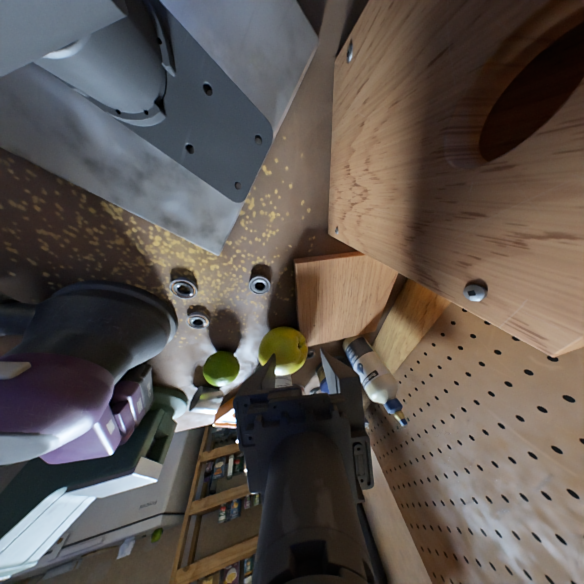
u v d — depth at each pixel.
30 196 0.128
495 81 0.055
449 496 0.239
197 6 0.093
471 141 0.066
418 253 0.085
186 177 0.135
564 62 0.098
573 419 0.135
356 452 0.131
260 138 0.129
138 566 1.475
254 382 0.144
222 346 0.281
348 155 0.129
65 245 0.151
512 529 0.176
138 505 1.373
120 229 0.154
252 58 0.108
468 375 0.205
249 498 1.618
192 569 1.265
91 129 0.110
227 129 0.118
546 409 0.148
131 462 0.229
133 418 0.225
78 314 0.146
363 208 0.123
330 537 0.064
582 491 0.134
